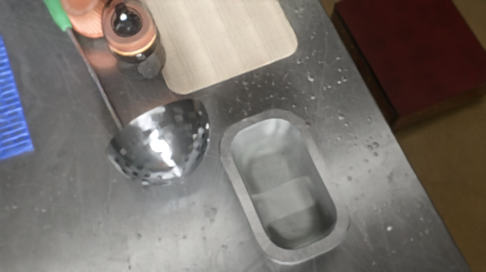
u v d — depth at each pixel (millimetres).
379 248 730
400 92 1634
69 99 799
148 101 799
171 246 728
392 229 738
